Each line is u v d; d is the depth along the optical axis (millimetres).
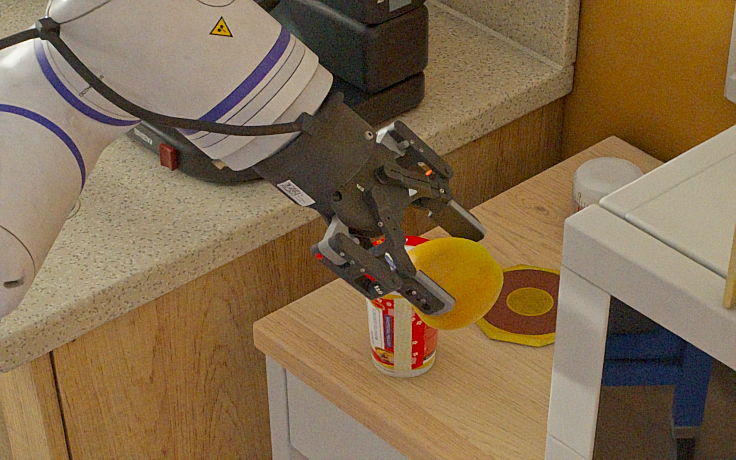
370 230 1248
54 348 1491
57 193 1168
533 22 1753
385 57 1628
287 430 1609
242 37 1178
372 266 1225
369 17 1593
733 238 1099
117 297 1509
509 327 1523
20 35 1172
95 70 1183
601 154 1732
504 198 1678
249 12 1190
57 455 1584
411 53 1648
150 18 1155
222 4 1176
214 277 1597
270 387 1592
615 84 1739
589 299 1232
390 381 1484
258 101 1184
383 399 1468
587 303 1236
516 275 1577
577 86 1783
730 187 1235
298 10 1664
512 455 1415
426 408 1459
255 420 1745
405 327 1440
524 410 1455
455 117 1691
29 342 1467
